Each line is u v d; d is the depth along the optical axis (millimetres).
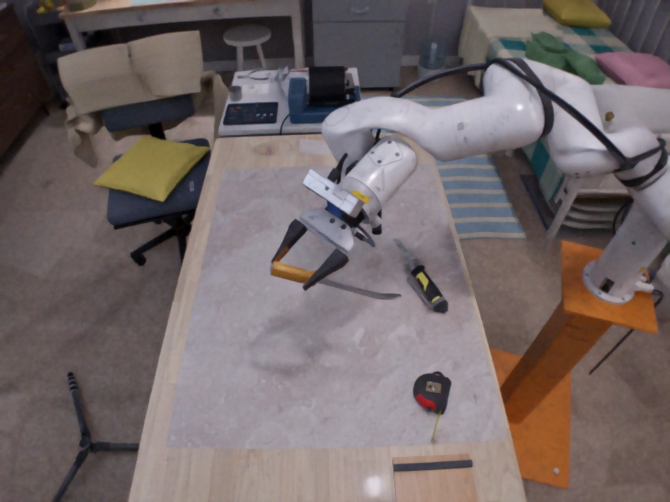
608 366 1639
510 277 1953
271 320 945
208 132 2780
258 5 2434
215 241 1103
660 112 1773
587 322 998
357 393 831
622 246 833
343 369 865
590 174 607
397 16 2636
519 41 2509
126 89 1683
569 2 2723
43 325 1826
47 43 3106
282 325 936
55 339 1779
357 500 703
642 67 2090
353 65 2890
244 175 1276
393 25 2681
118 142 2746
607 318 888
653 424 1469
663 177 631
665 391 1551
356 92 1445
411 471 723
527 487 1362
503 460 736
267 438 776
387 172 642
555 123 629
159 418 802
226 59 3294
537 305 1847
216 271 1038
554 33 2528
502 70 610
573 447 1440
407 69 3308
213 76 1801
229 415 806
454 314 944
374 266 1038
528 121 575
